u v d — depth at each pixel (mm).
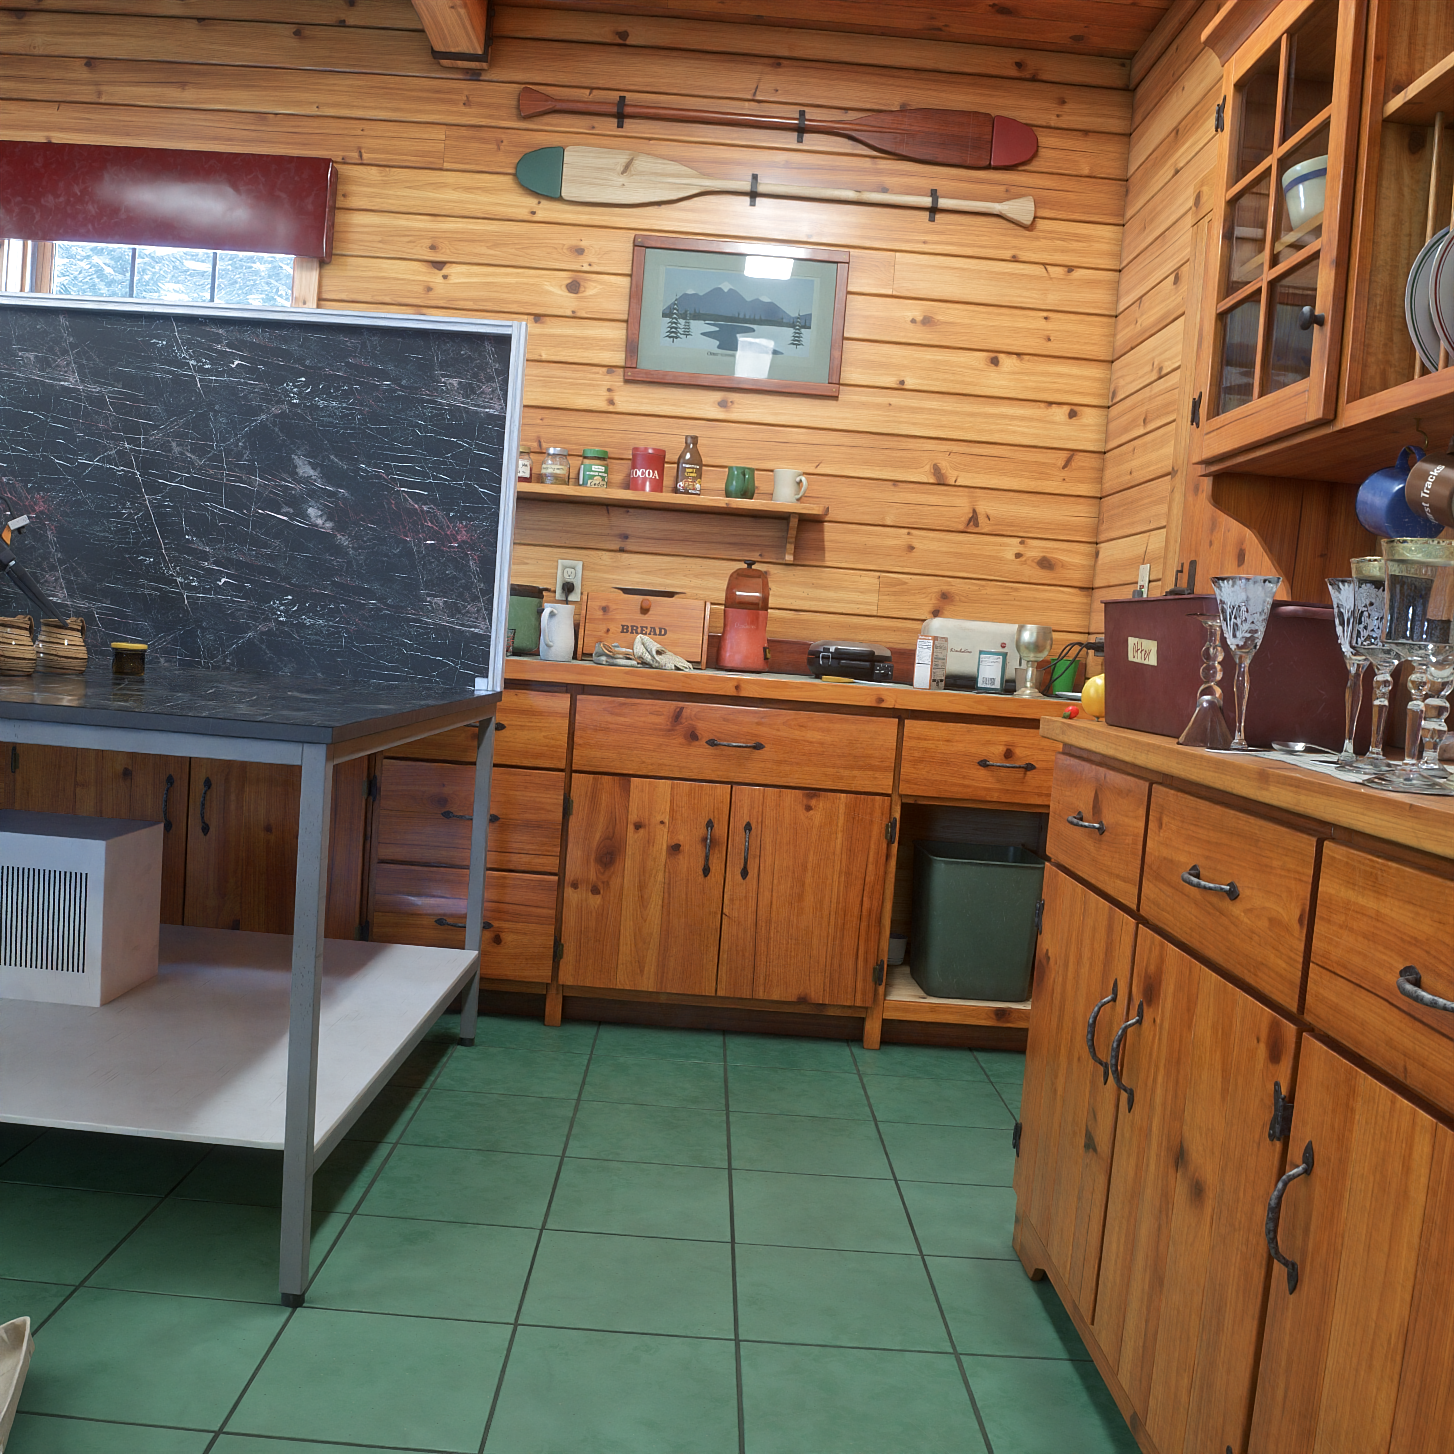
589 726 3258
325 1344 1784
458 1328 1857
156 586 3096
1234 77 2052
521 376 3021
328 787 1837
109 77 3736
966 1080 3152
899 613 3865
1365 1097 1097
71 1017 2360
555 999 3326
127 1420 1570
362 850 3276
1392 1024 1064
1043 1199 2026
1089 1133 1829
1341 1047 1179
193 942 2959
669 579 3853
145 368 3062
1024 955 3396
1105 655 2052
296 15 3712
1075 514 3850
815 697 3244
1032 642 3277
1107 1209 1727
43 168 3664
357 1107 2113
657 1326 1908
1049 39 3666
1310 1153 1181
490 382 3052
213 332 3054
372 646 3098
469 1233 2156
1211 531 2900
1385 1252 1042
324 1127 1959
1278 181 1881
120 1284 1889
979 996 3404
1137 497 3502
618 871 3284
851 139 3769
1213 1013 1435
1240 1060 1354
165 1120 1930
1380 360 1664
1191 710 1743
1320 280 1705
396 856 3277
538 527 3838
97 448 3076
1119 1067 1733
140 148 3667
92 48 3730
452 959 3002
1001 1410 1750
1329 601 2172
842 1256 2179
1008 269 3798
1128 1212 1646
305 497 3076
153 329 3055
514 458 3034
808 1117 2822
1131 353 3639
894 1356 1872
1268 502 2160
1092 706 2154
